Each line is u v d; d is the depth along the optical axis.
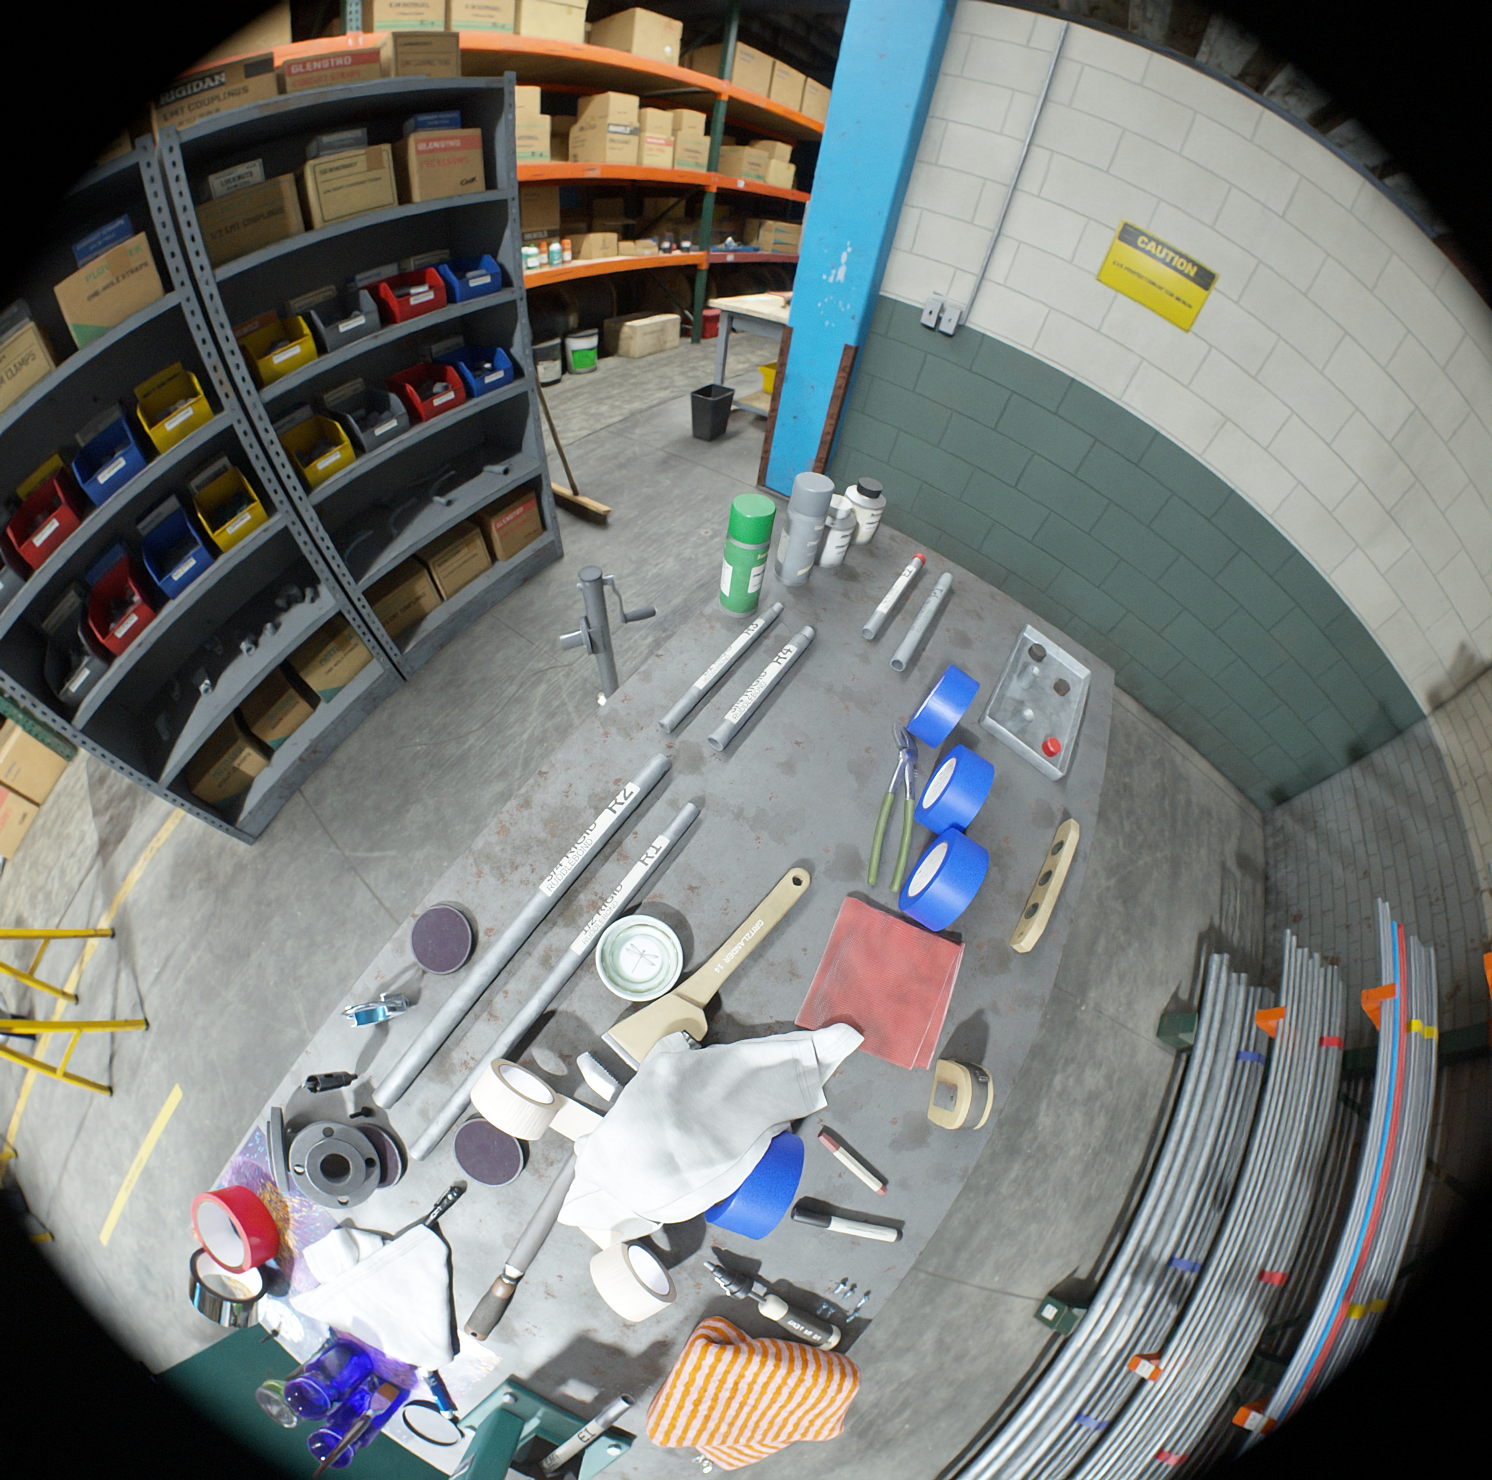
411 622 1.579
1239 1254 0.402
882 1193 0.374
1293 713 1.449
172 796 0.819
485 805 1.425
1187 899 1.543
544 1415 0.162
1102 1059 1.196
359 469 0.982
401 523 1.361
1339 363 0.513
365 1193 0.272
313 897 1.159
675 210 3.009
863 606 0.821
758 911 0.520
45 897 0.685
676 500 2.342
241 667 0.994
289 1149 0.260
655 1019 0.441
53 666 0.411
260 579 1.132
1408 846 0.793
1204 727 1.888
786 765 0.643
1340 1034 0.681
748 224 3.478
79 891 0.801
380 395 1.007
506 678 1.672
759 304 2.243
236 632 1.003
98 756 0.549
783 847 0.585
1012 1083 0.454
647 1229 0.318
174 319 0.385
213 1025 0.836
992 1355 0.613
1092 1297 0.692
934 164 0.890
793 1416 0.185
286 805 1.282
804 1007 0.476
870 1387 0.579
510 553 1.813
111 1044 0.595
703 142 2.057
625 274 3.554
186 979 0.871
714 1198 0.291
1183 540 1.430
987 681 0.774
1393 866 0.846
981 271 1.154
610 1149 0.303
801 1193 0.379
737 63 1.452
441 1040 0.398
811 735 0.671
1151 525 1.491
